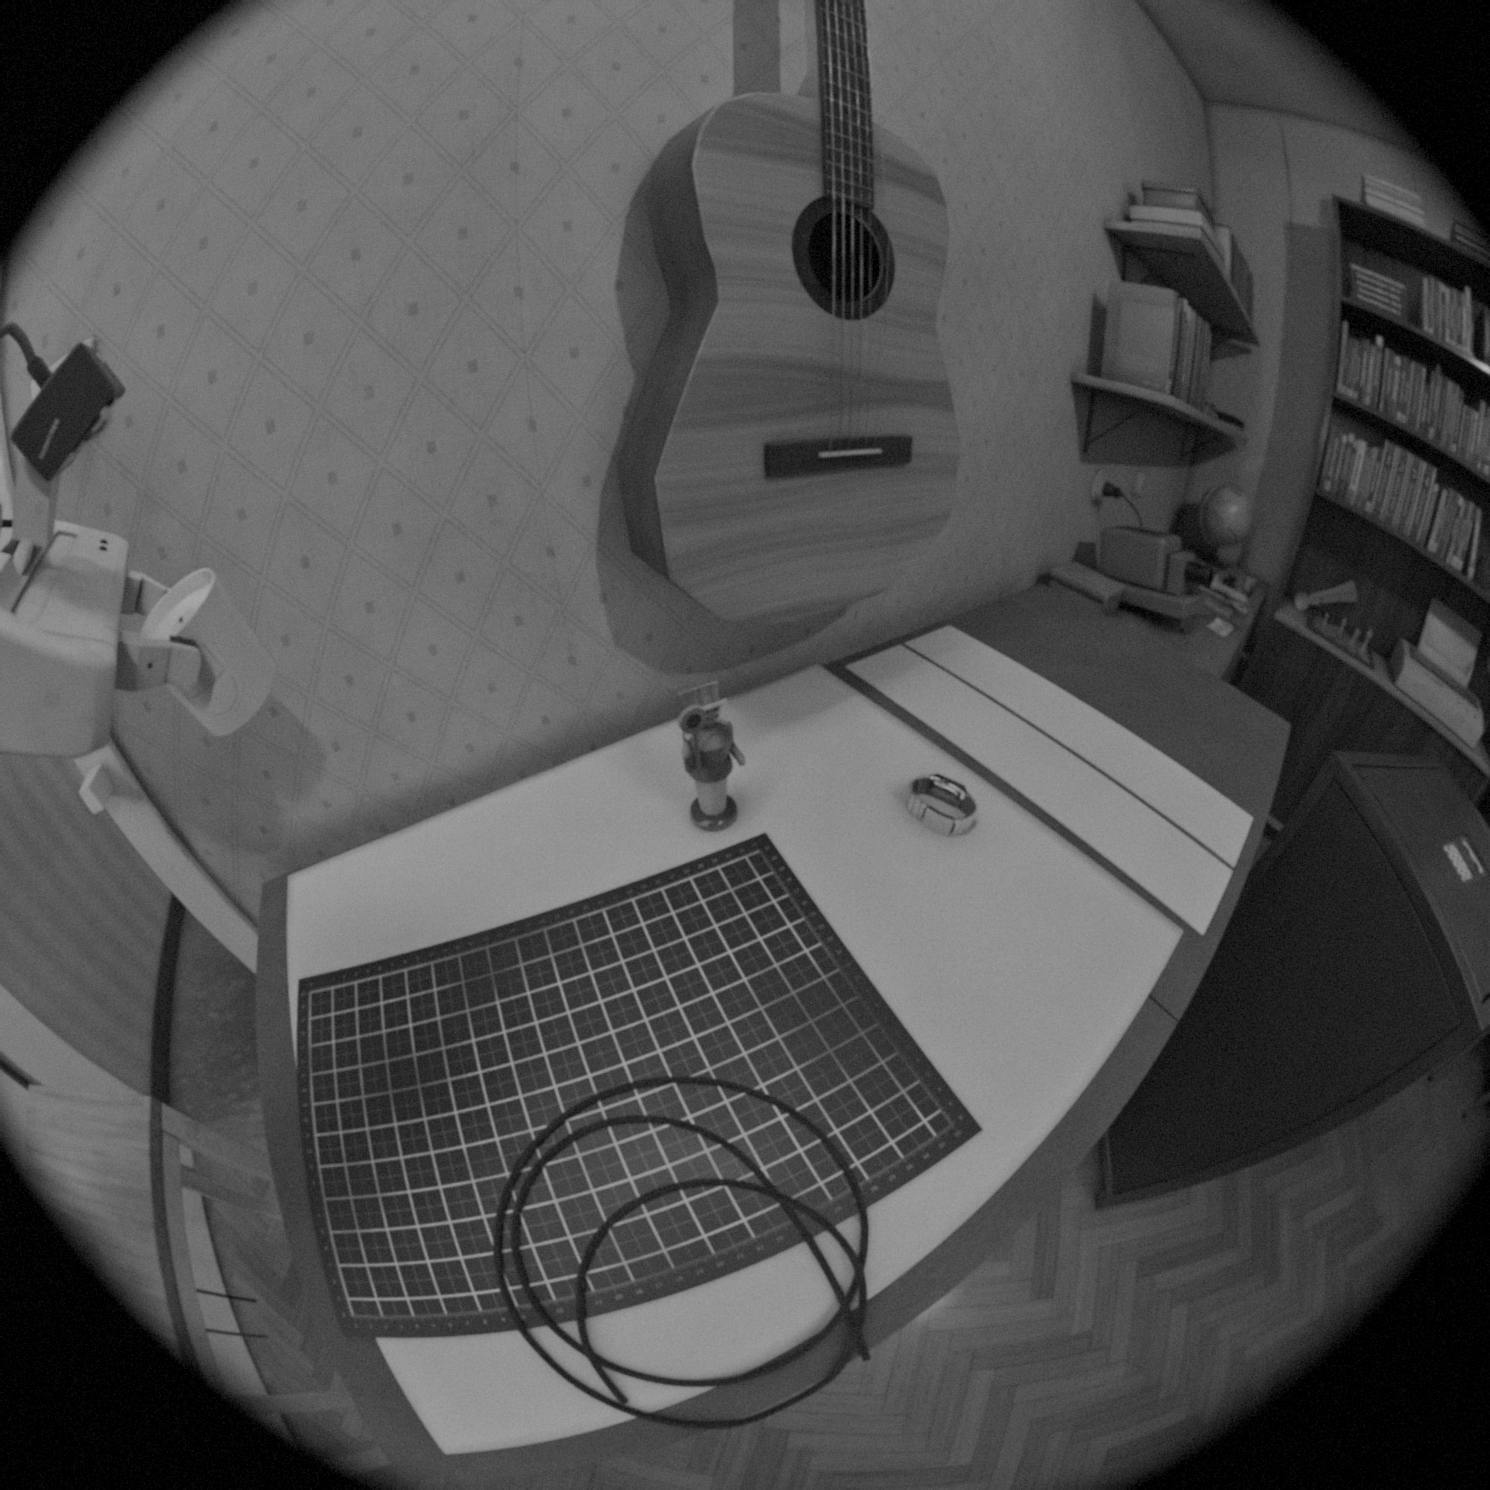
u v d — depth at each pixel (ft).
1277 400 3.208
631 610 1.766
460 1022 0.986
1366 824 1.039
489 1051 0.939
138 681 0.381
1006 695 2.050
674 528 1.260
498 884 1.340
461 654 1.488
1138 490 3.643
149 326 0.451
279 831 1.319
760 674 2.261
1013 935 1.188
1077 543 3.446
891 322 1.260
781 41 0.807
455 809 1.566
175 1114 0.504
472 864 1.390
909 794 1.540
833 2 0.524
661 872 1.389
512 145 0.766
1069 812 1.513
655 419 1.194
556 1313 0.474
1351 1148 1.151
